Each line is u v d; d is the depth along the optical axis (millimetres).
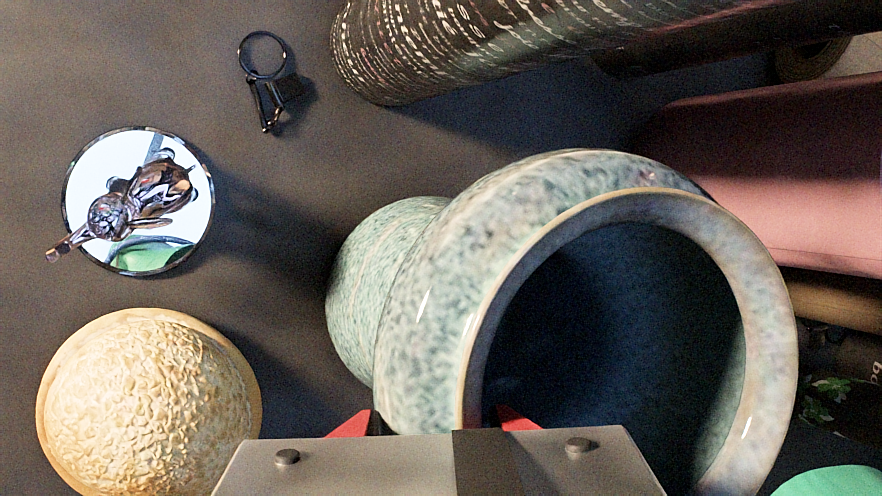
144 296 406
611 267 333
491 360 455
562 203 254
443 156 455
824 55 479
